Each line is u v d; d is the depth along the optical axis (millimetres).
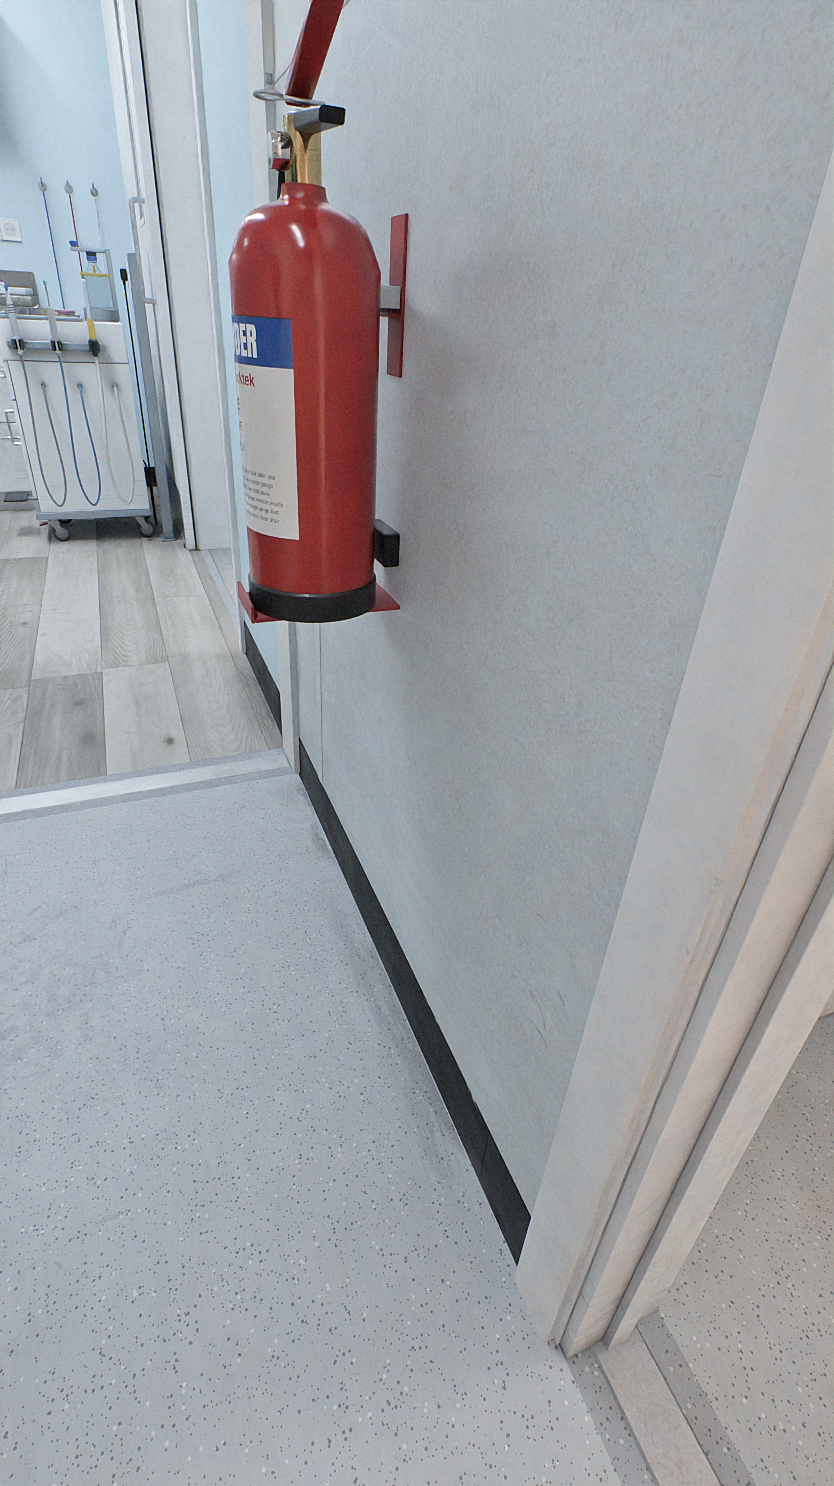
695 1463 668
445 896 852
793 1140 943
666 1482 656
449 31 549
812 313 293
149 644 2191
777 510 323
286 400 668
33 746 1666
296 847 1403
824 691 334
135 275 2628
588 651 502
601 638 485
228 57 1237
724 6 326
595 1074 554
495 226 530
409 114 633
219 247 1585
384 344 768
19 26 2964
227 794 1542
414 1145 912
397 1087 979
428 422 693
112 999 1077
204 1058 1001
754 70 317
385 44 656
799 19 294
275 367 656
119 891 1274
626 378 423
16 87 3049
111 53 2796
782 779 361
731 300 346
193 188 2436
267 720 1827
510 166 501
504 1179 806
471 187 554
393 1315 756
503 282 532
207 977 1122
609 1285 654
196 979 1117
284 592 770
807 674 335
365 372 685
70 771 1586
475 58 522
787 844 369
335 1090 970
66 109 3140
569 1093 598
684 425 386
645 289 398
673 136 364
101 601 2478
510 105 490
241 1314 750
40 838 1386
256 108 1059
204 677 2017
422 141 617
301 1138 912
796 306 299
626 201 402
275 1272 784
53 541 3048
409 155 645
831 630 323
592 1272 647
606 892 527
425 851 895
